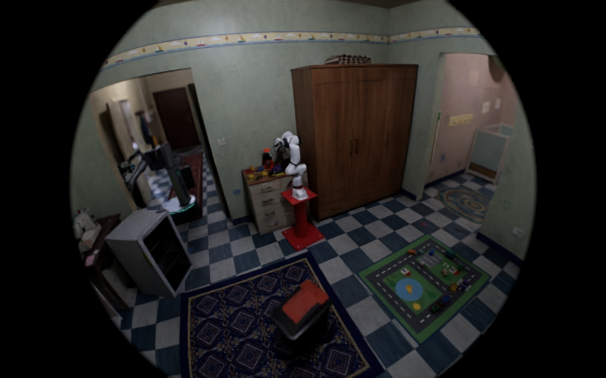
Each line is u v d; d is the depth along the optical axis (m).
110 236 1.690
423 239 2.535
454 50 2.081
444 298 1.785
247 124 2.603
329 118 2.360
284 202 2.747
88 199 2.120
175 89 6.534
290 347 1.585
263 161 2.899
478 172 3.792
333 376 1.364
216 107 2.373
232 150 2.661
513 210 1.929
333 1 2.357
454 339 1.448
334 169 2.698
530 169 1.659
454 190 3.476
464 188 3.510
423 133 2.846
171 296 2.016
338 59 2.238
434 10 2.083
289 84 2.606
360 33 2.676
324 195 2.814
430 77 2.490
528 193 1.726
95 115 1.891
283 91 2.613
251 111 2.557
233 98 2.409
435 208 3.084
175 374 1.346
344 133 2.529
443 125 3.138
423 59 2.495
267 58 2.370
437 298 1.818
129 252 1.718
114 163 2.216
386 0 2.313
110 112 2.941
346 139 2.578
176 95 6.634
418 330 1.586
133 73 1.869
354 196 3.064
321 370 1.411
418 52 2.525
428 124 2.730
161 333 1.681
